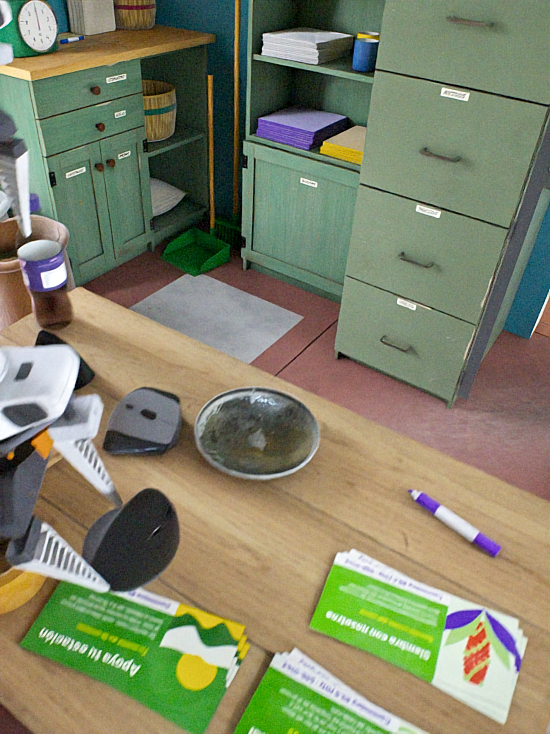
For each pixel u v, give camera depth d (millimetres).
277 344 2178
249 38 1983
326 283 2331
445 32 1333
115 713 526
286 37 1937
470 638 594
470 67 1342
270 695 543
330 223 2178
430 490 749
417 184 1575
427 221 1615
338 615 608
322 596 625
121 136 2221
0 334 966
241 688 549
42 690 538
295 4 2097
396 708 541
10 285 1805
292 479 753
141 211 2496
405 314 1823
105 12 2296
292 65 1952
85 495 718
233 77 2451
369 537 691
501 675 565
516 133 1359
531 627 608
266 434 810
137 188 2419
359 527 700
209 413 812
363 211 1719
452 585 644
